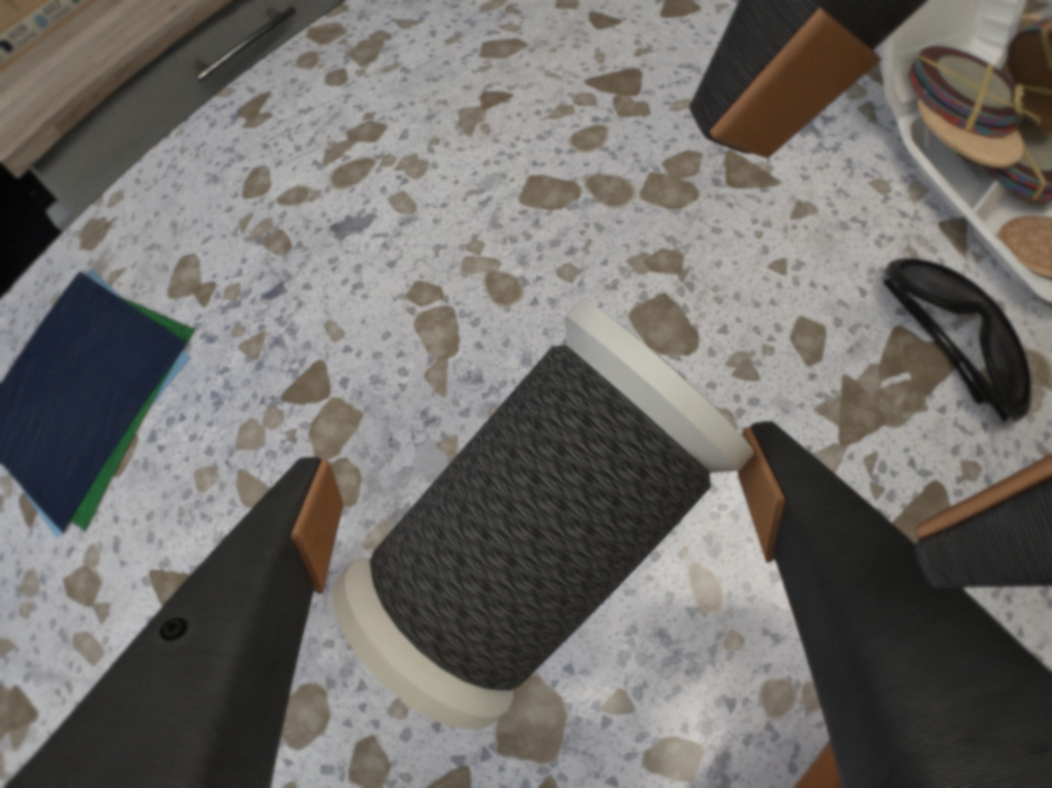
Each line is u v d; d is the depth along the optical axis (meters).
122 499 0.445
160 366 0.484
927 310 0.445
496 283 0.486
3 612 0.414
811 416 0.422
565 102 0.558
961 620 0.057
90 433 0.467
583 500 0.078
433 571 0.081
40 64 0.692
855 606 0.063
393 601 0.082
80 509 0.442
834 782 0.234
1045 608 0.349
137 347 0.495
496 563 0.079
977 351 0.428
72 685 0.388
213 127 0.601
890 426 0.413
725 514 0.403
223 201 0.553
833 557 0.069
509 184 0.523
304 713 0.375
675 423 0.077
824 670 0.066
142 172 0.589
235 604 0.071
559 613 0.081
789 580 0.078
